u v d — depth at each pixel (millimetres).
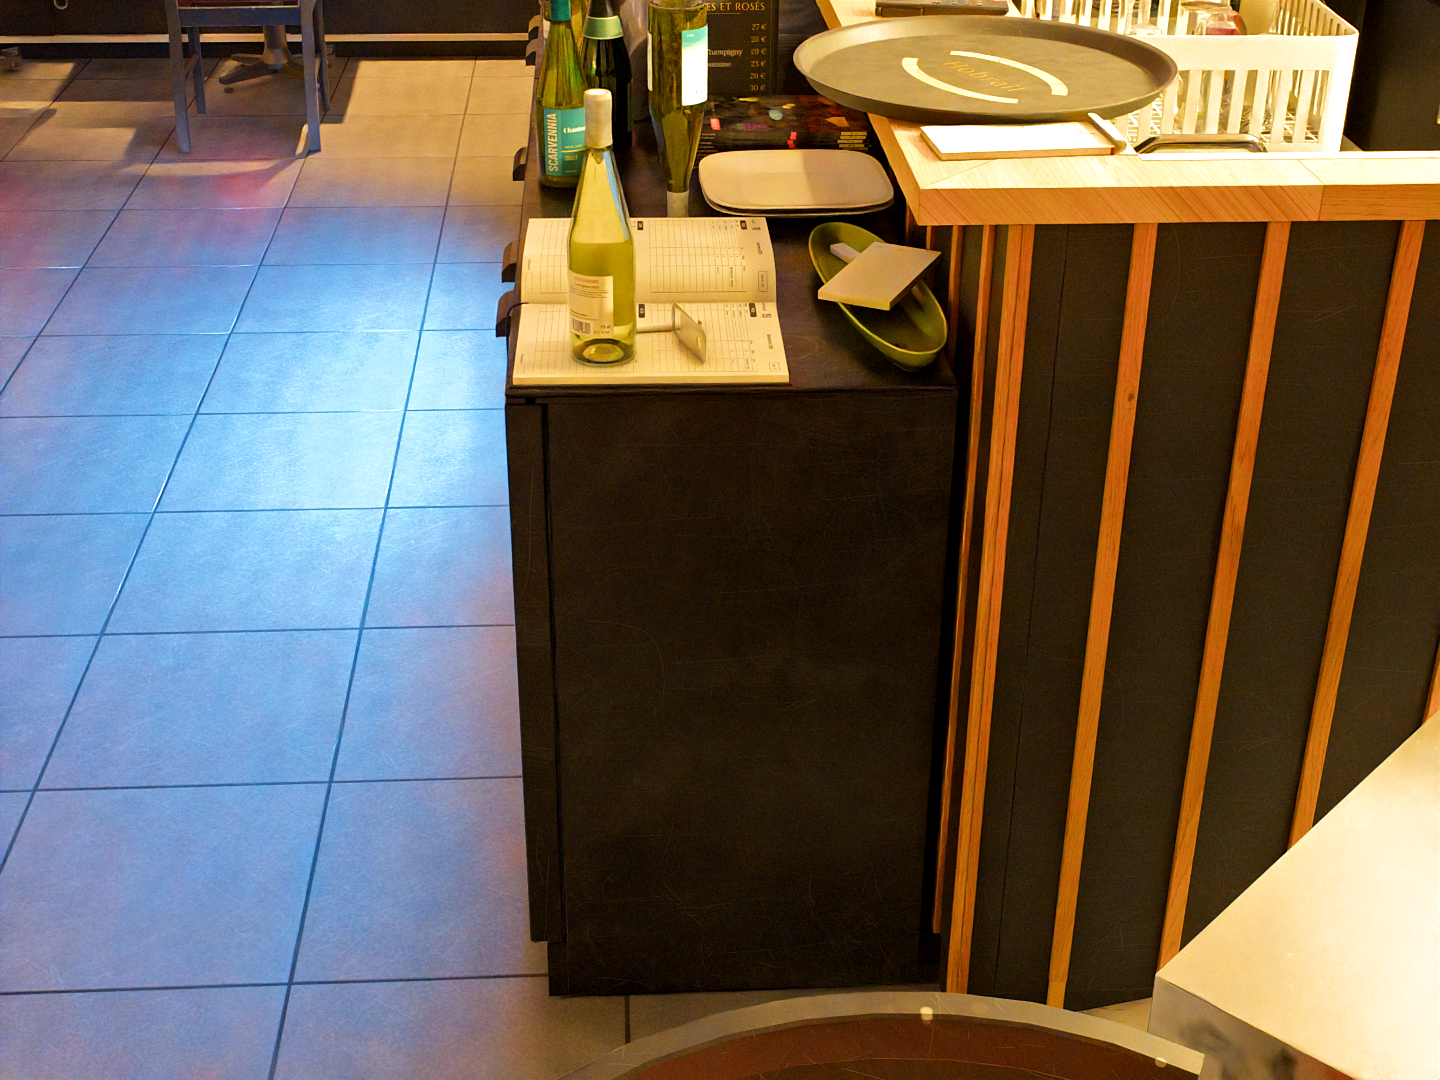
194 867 2859
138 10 6856
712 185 2752
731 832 2492
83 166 5839
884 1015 1363
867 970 2616
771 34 3058
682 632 2346
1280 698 2310
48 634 3439
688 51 2526
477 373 4486
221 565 3667
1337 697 2315
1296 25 2870
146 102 6462
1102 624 2233
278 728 3184
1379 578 2239
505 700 3265
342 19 6901
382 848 2904
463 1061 2509
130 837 2921
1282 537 2205
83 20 6861
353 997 2614
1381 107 4583
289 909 2776
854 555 2311
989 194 1976
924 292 2384
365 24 6914
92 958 2679
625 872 2512
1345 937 1516
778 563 2309
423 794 3026
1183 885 2423
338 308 4836
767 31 3055
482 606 3542
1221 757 2346
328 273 5054
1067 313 2058
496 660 3377
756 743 2430
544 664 2359
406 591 3588
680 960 2587
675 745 2423
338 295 4915
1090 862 2409
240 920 2753
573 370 2214
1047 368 2087
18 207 5497
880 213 2746
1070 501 2166
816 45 2412
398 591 3587
